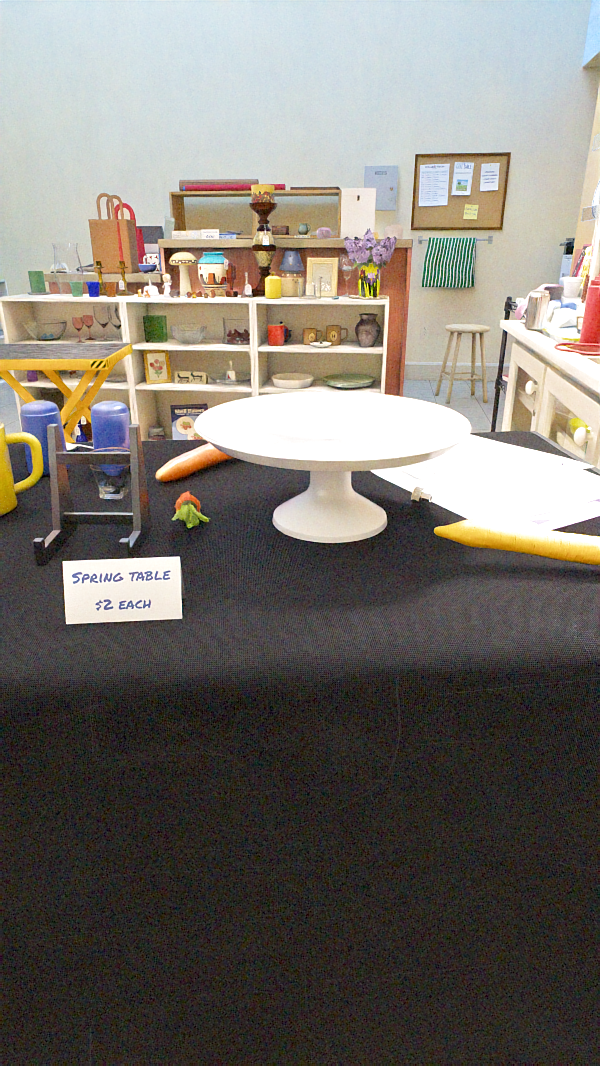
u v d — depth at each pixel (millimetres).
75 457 621
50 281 3387
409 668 460
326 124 4815
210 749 463
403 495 769
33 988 550
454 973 598
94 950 539
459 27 4485
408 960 584
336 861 523
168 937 541
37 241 5411
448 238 4950
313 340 3105
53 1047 586
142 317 3245
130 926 531
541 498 756
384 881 539
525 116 4644
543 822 528
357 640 479
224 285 3122
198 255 3395
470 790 506
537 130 4669
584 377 1390
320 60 4661
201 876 516
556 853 545
